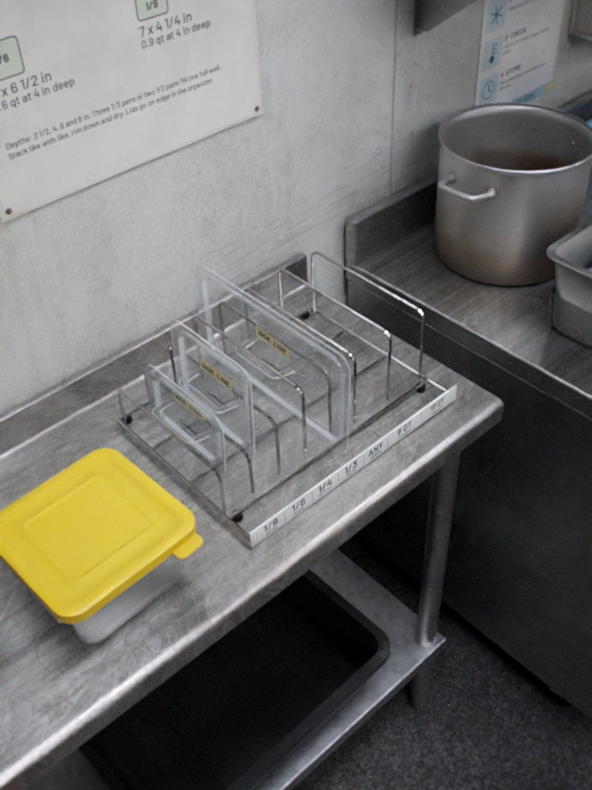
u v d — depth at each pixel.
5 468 1.216
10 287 1.126
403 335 1.552
